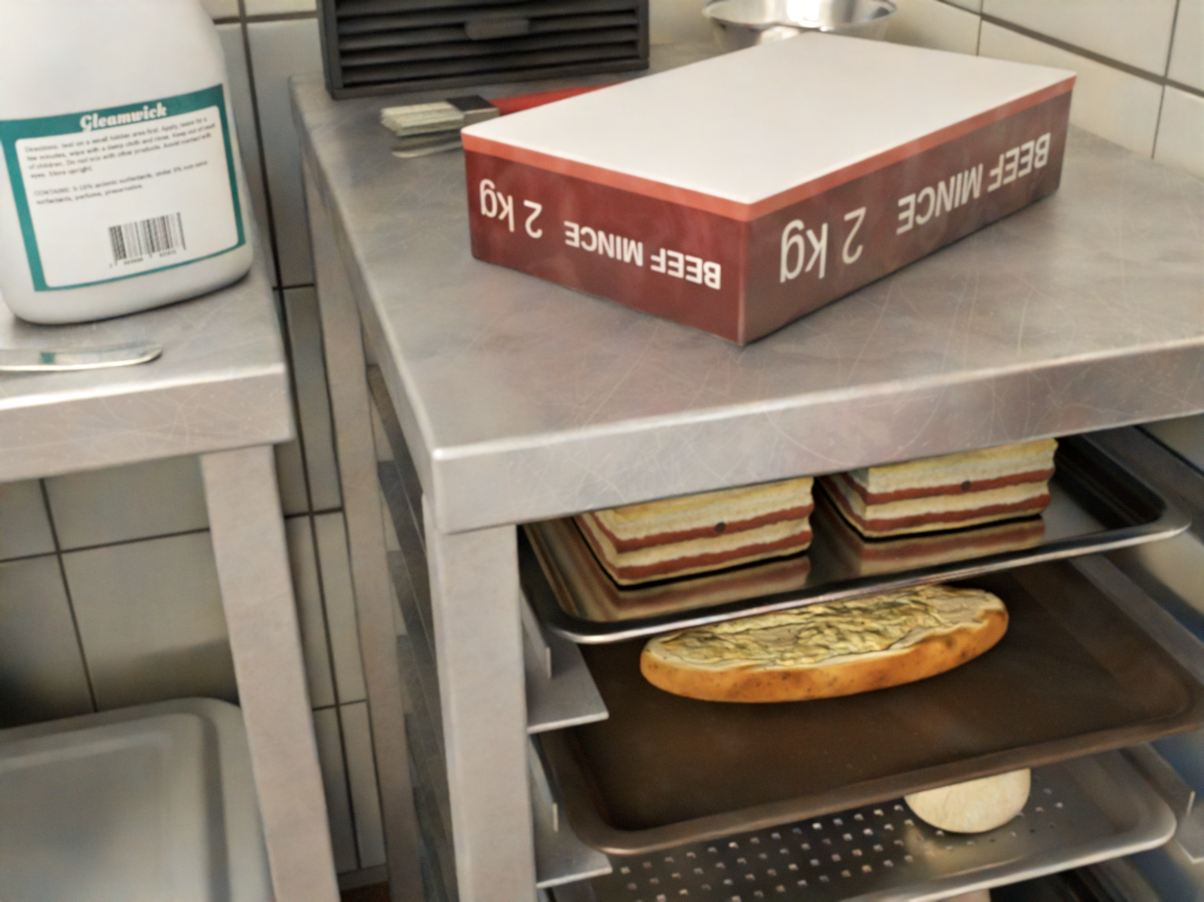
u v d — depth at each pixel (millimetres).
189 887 858
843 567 678
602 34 946
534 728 553
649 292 566
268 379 540
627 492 501
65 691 1178
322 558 1189
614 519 647
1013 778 746
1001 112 634
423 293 601
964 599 743
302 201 1048
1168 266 611
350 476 1083
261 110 1011
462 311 582
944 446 531
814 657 698
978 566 642
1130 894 799
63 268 562
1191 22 741
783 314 554
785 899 710
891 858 733
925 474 686
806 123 604
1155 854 886
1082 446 746
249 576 593
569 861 602
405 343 554
